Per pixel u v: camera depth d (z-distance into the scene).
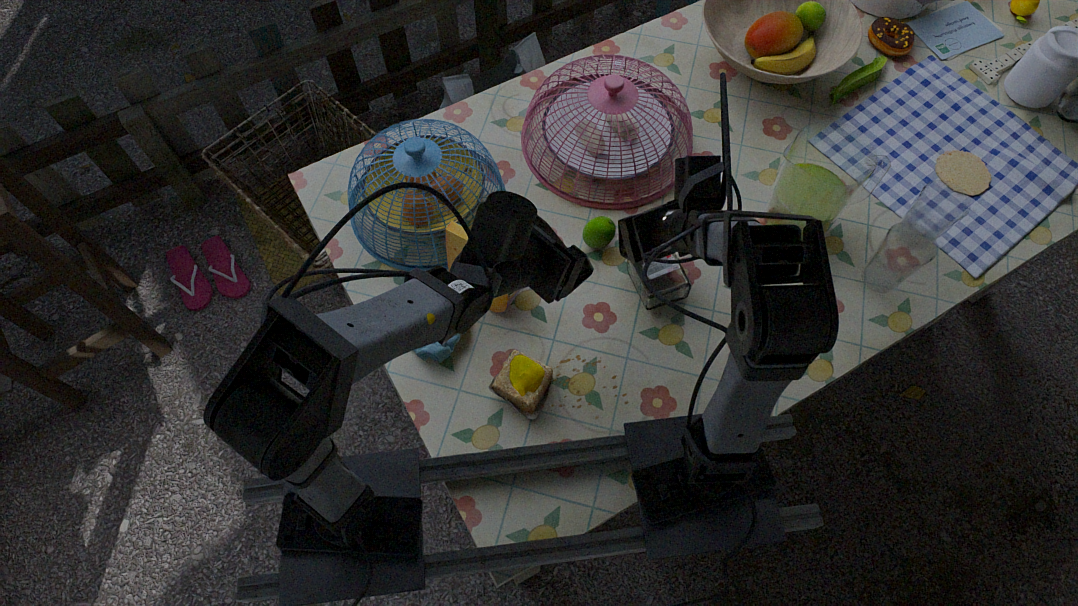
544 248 0.850
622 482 0.960
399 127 1.157
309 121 2.028
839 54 1.256
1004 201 1.176
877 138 1.239
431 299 0.692
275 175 2.166
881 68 1.311
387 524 0.892
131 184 1.972
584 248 1.134
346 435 1.785
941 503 1.706
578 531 0.932
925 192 1.184
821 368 1.038
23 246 1.359
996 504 1.705
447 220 1.134
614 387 1.023
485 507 0.944
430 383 1.027
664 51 1.339
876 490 1.721
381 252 1.130
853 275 1.112
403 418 1.806
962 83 1.300
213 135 2.240
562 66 1.210
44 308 1.952
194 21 2.483
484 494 0.952
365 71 2.369
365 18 1.949
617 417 1.003
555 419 1.002
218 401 0.548
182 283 1.973
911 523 1.685
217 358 1.883
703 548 0.885
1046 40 1.184
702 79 1.305
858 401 1.828
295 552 0.882
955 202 1.175
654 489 0.909
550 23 2.327
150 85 1.790
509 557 0.891
